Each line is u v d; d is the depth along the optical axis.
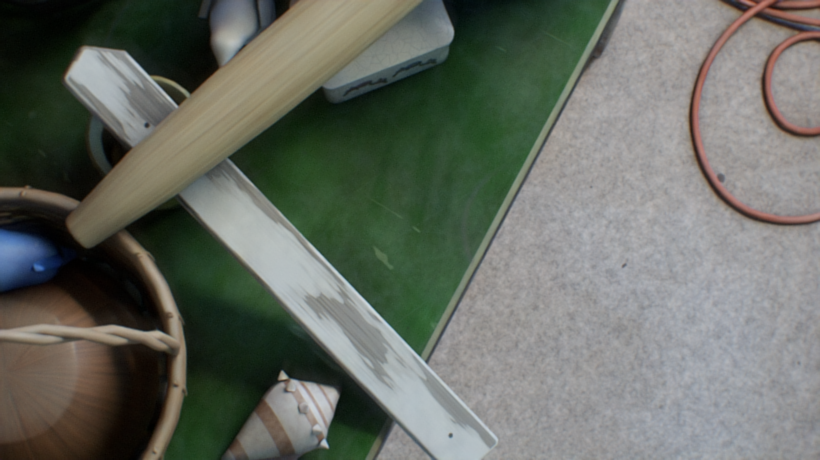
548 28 1.173
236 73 1.012
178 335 1.041
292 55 1.008
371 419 1.137
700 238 1.899
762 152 1.912
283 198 1.158
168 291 1.049
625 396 1.876
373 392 1.116
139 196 1.020
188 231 1.156
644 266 1.895
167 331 1.042
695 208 1.904
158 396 1.137
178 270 1.152
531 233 1.901
